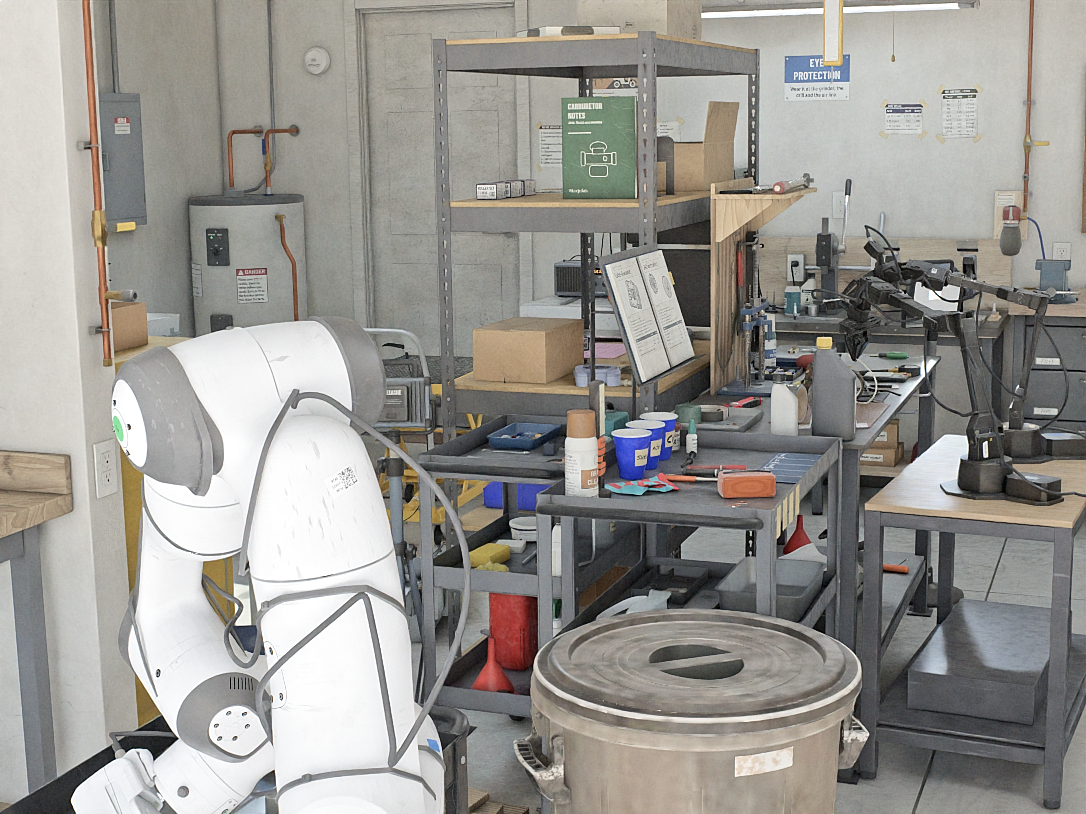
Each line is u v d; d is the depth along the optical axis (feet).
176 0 24.626
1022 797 12.569
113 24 22.918
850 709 8.305
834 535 12.322
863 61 22.253
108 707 11.062
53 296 10.570
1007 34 21.524
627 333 11.218
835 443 11.980
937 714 12.997
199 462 3.926
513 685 13.215
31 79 10.344
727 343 15.109
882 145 22.357
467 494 21.224
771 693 7.940
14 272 10.649
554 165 24.105
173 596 5.088
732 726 7.761
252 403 3.979
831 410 12.519
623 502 10.307
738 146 23.076
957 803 12.486
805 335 21.324
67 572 10.915
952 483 13.077
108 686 11.052
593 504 10.383
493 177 24.658
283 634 3.893
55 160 10.384
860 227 22.657
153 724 6.955
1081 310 19.855
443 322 14.474
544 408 14.276
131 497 11.490
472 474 12.346
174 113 24.728
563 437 13.901
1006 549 19.789
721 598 11.664
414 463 3.940
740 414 13.663
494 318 25.051
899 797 12.620
